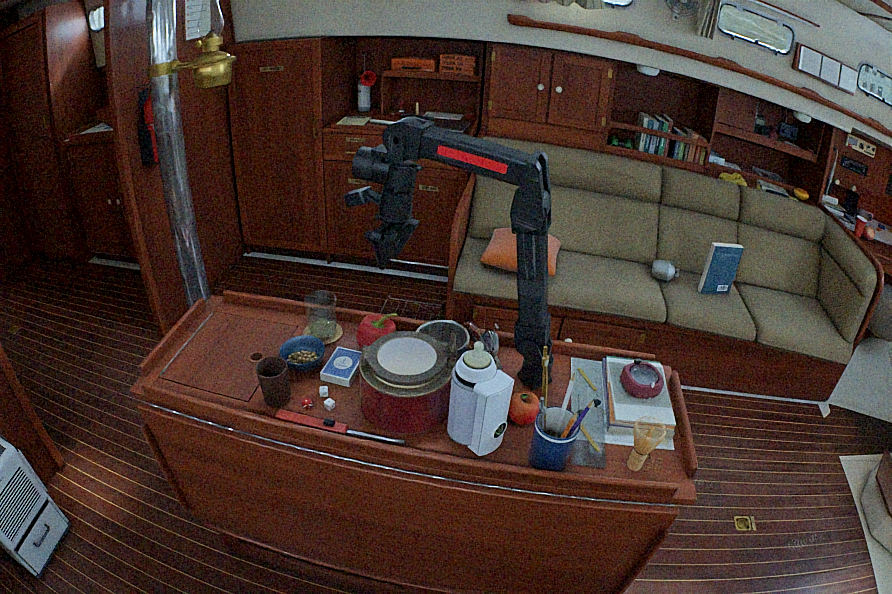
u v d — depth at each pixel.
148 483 1.545
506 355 1.092
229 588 1.269
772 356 1.921
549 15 1.950
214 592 1.247
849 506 1.441
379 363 0.882
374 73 2.483
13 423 1.264
